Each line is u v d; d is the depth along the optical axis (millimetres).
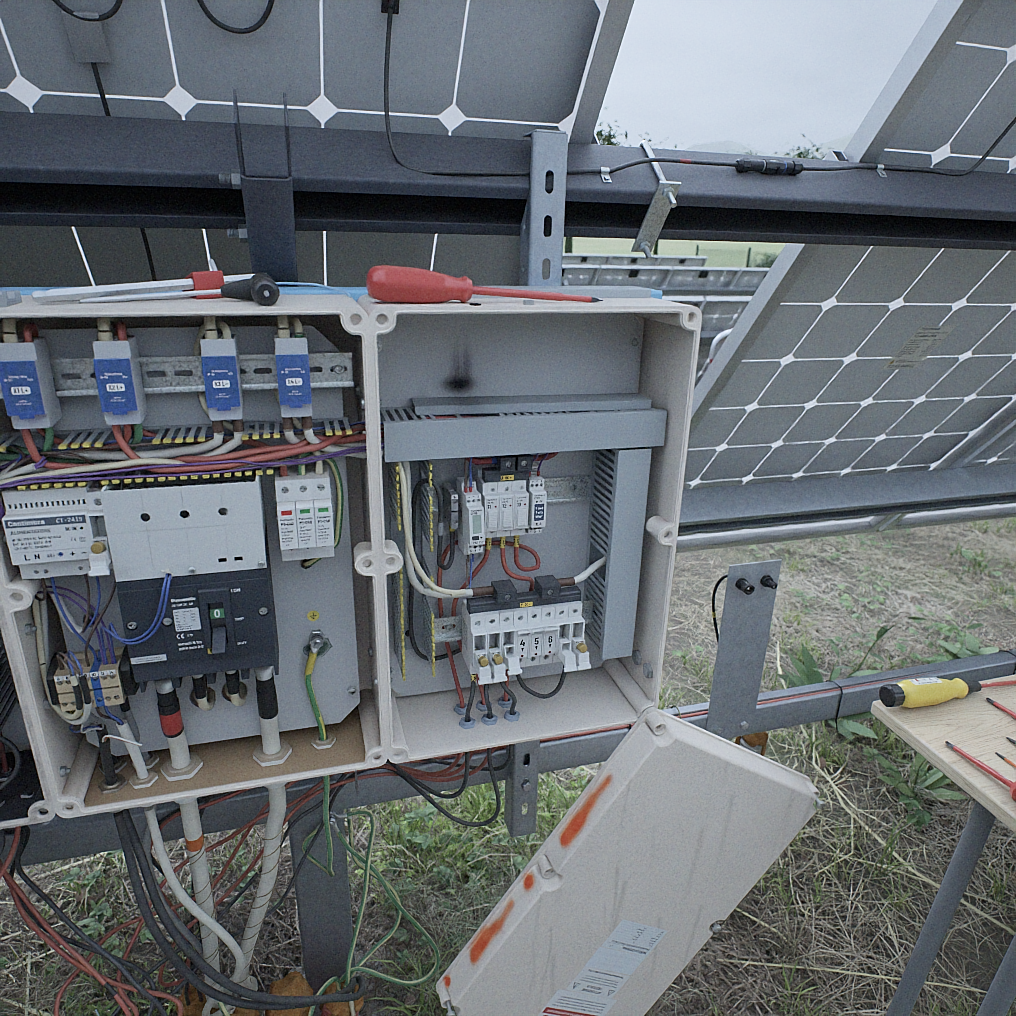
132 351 678
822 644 2837
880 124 1029
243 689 886
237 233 816
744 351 1421
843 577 3401
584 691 1045
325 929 1298
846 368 1617
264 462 739
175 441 702
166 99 837
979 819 986
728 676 1299
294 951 1553
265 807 1087
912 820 1923
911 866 1833
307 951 1304
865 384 1692
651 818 997
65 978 1474
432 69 871
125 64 796
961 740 968
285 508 741
